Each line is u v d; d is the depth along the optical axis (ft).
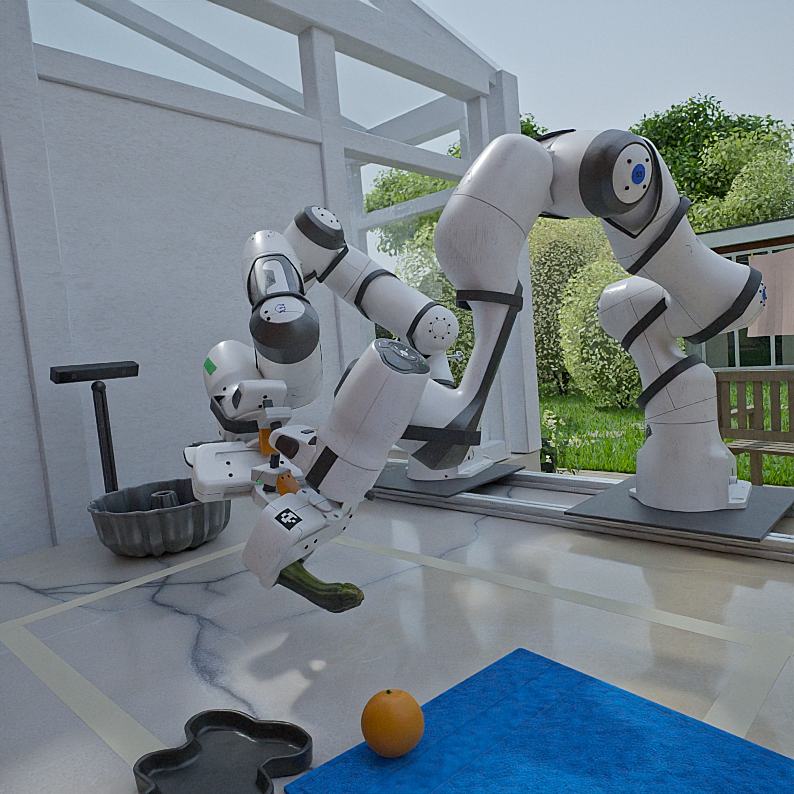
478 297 2.400
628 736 1.638
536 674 1.975
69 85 4.343
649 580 2.657
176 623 2.638
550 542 3.248
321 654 2.256
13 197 4.036
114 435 4.566
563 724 1.712
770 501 3.238
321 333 6.042
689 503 3.179
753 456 12.939
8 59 4.017
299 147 5.848
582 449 19.846
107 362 4.530
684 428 3.185
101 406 4.074
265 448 2.660
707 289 2.974
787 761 1.496
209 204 5.147
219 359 3.004
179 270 4.948
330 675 2.104
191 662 2.281
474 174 2.421
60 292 4.244
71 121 4.352
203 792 1.565
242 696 2.021
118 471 4.587
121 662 2.329
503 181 2.361
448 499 4.057
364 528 3.794
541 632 2.278
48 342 4.187
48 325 4.188
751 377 11.311
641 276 3.037
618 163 2.354
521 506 3.662
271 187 5.609
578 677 1.937
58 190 4.288
